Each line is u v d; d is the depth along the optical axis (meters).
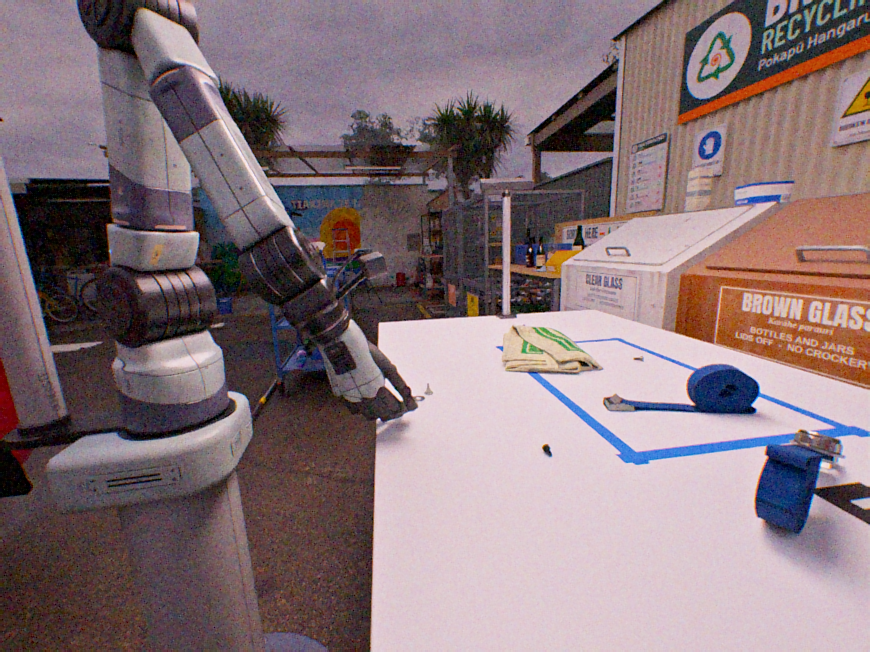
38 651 1.023
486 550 0.317
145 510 0.557
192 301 0.570
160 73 0.434
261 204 0.423
